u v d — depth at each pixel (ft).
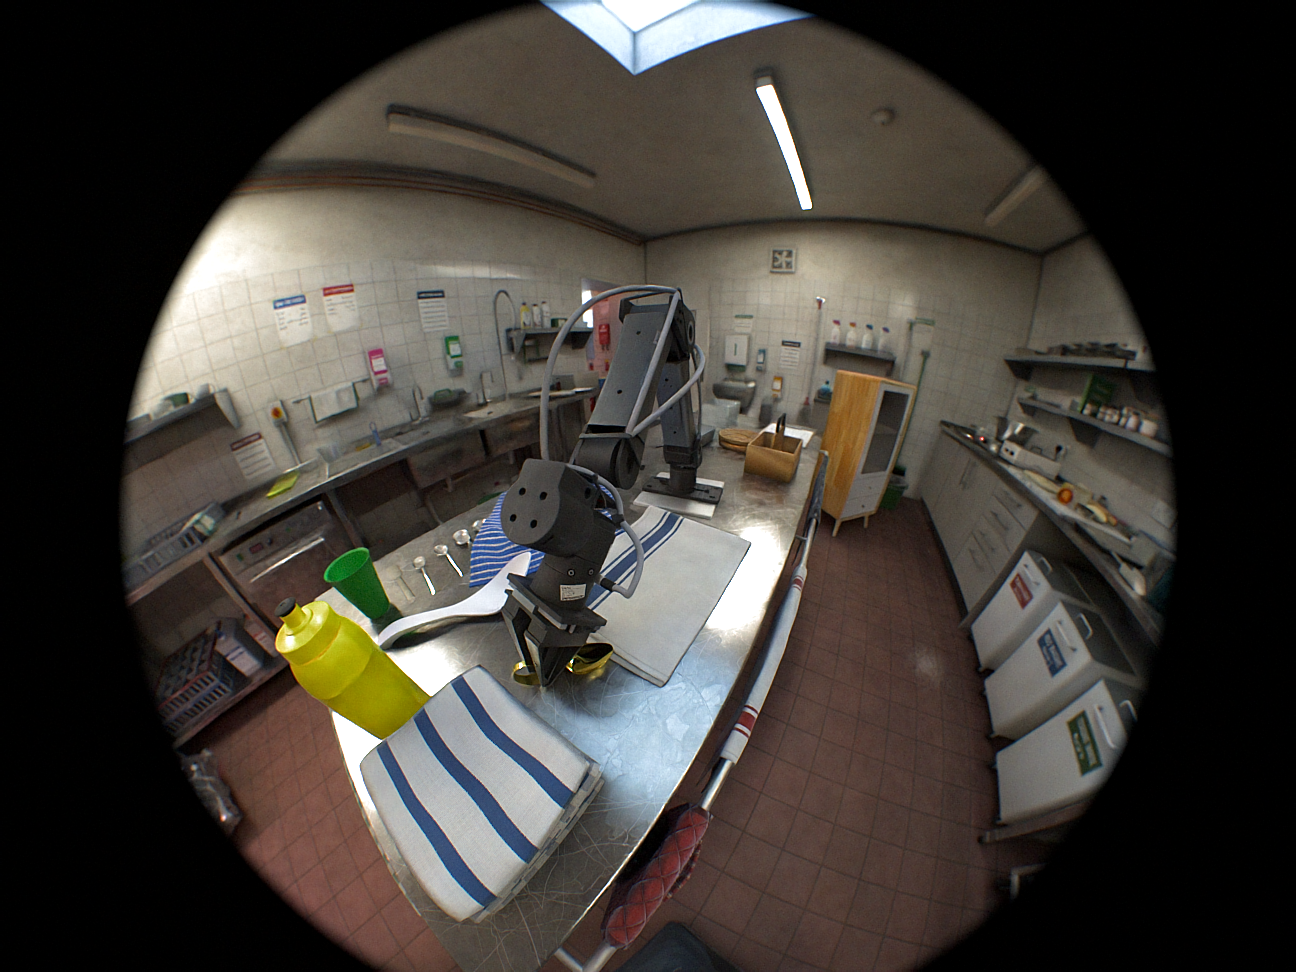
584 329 7.672
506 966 0.218
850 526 6.934
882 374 7.271
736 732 1.050
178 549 1.333
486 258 5.241
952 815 1.525
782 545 1.713
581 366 9.266
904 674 3.344
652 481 2.362
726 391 9.720
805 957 0.841
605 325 12.151
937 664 3.329
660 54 1.375
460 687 0.725
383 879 1.169
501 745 0.604
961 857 1.089
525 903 0.375
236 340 1.877
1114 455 1.607
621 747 0.802
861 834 1.753
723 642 1.157
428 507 6.026
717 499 2.092
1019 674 1.970
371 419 4.642
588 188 4.767
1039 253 2.433
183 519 1.615
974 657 3.217
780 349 8.870
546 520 0.671
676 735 0.836
